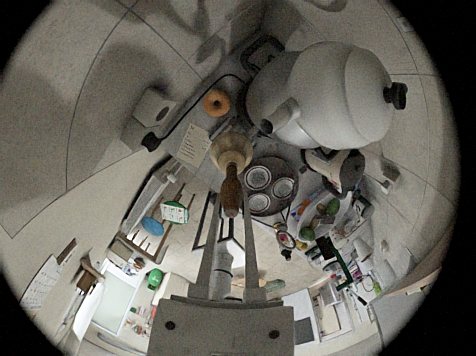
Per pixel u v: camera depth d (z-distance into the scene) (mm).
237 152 206
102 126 168
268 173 518
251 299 69
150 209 1863
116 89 141
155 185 758
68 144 115
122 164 349
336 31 124
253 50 156
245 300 69
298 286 2819
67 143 112
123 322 1181
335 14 85
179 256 2310
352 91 59
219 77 409
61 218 158
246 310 55
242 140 237
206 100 410
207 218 1823
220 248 823
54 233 139
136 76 156
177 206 1224
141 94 205
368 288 1036
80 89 84
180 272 2630
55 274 142
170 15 96
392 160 218
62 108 75
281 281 2573
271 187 556
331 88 73
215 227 128
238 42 320
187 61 235
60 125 85
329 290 2595
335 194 379
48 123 65
